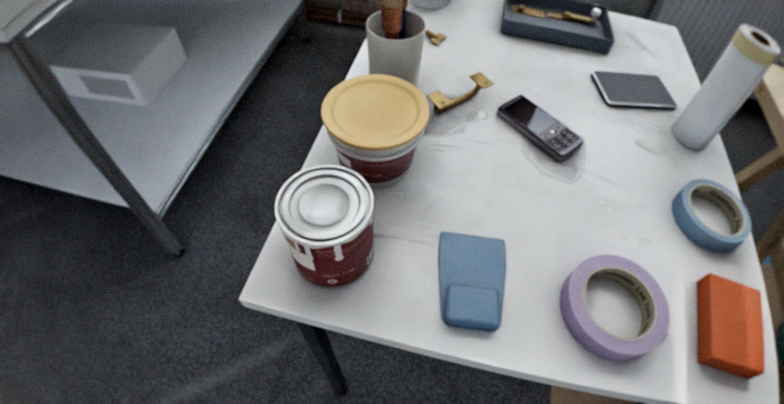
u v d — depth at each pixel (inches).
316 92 67.90
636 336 15.03
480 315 15.03
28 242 50.09
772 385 13.53
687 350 14.69
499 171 20.00
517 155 20.65
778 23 50.96
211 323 44.53
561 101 23.22
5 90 56.07
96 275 47.59
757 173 34.02
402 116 17.34
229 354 42.56
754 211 54.19
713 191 18.57
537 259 17.13
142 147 48.24
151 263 48.78
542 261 17.08
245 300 15.94
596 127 21.98
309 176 14.80
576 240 17.69
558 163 20.36
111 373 40.77
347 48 75.50
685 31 58.58
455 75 24.47
